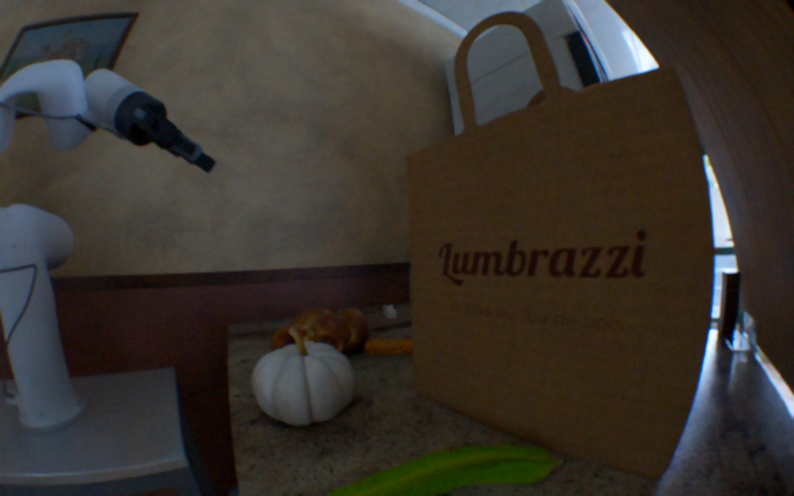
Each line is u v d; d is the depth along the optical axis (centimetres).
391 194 86.5
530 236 17.1
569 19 49.3
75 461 10.4
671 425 7.6
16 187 23.7
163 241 50.1
